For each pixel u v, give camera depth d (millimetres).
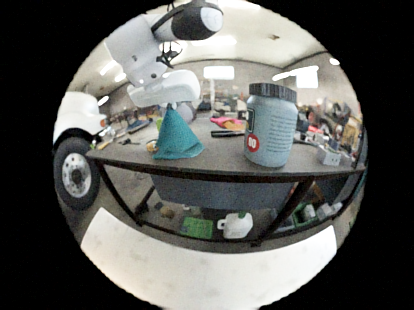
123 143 466
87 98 734
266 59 5139
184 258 88
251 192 387
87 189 758
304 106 4589
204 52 5315
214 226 748
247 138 302
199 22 60
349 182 276
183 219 801
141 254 79
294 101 192
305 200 814
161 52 130
